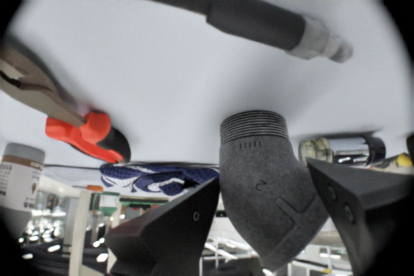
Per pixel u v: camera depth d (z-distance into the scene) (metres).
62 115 0.126
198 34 0.086
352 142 0.184
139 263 0.086
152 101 0.139
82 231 0.758
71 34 0.083
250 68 0.107
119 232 0.086
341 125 0.175
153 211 0.102
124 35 0.086
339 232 0.082
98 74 0.111
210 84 0.120
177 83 0.120
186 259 0.099
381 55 0.091
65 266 8.075
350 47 0.076
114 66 0.105
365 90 0.122
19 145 0.231
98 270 8.440
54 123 0.141
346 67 0.103
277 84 0.120
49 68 0.104
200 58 0.100
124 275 0.084
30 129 0.187
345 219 0.068
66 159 0.301
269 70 0.108
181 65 0.105
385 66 0.098
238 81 0.117
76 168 0.344
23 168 0.227
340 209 0.072
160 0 0.062
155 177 0.291
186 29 0.084
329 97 0.132
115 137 0.176
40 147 0.245
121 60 0.101
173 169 0.293
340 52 0.077
